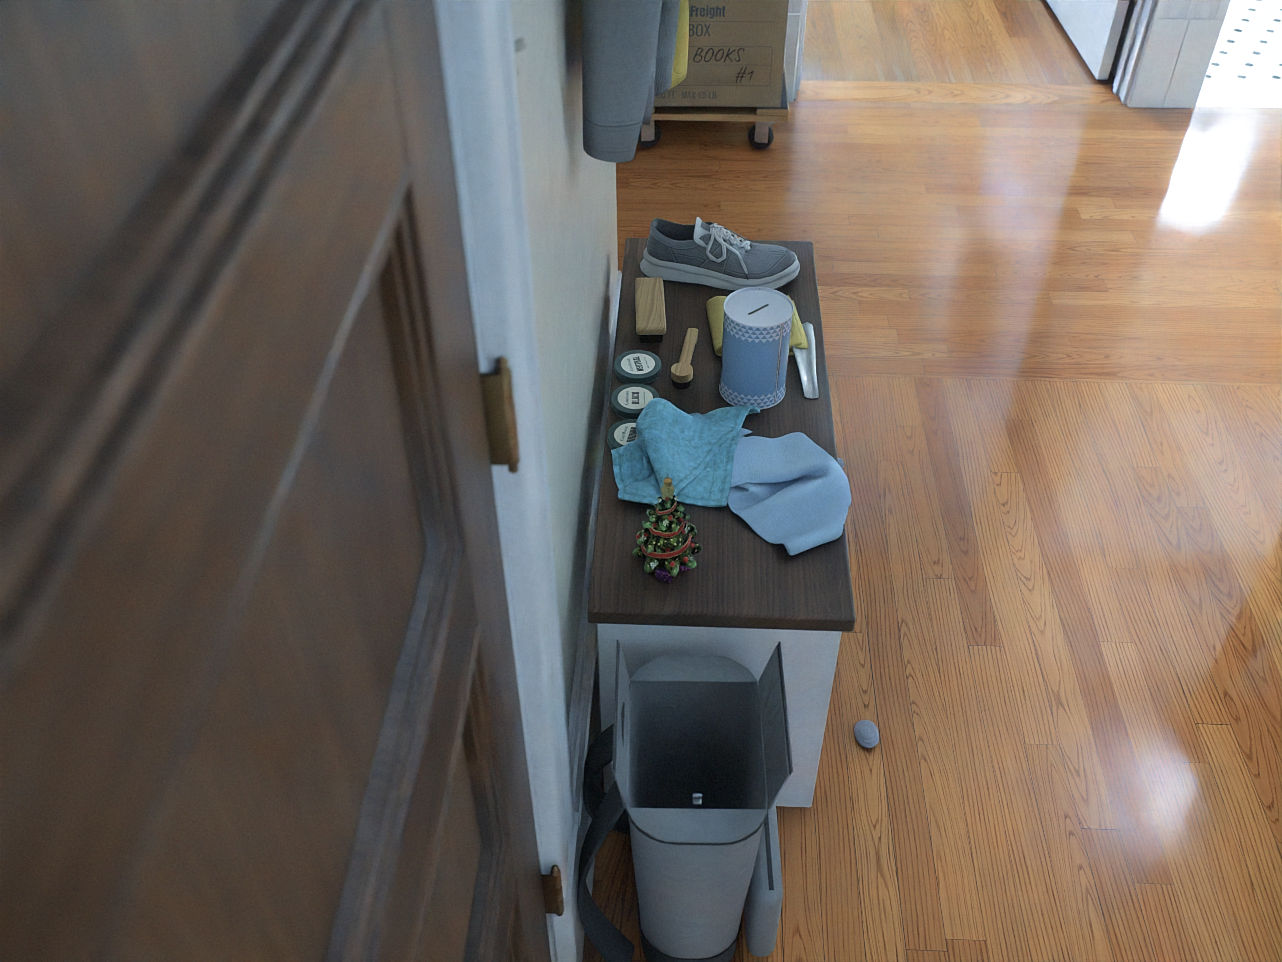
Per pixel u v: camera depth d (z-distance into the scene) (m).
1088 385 2.563
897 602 2.110
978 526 2.249
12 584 0.269
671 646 1.558
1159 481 2.338
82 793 0.299
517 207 0.874
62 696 0.288
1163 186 3.195
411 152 0.629
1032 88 3.633
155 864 0.360
